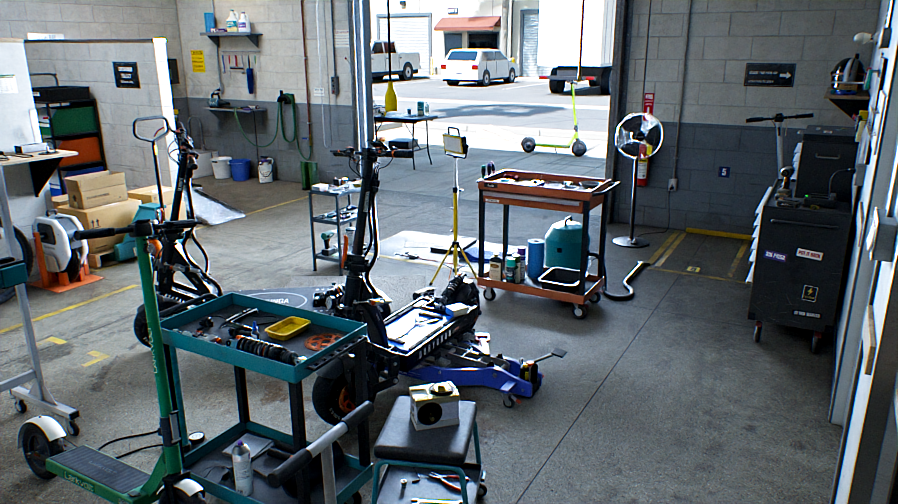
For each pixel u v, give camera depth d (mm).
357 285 3191
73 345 4192
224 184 8933
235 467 2540
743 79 6078
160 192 5727
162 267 3867
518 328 4415
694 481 2875
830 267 3858
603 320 4536
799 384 3683
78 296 5003
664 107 6474
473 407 2637
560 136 13124
